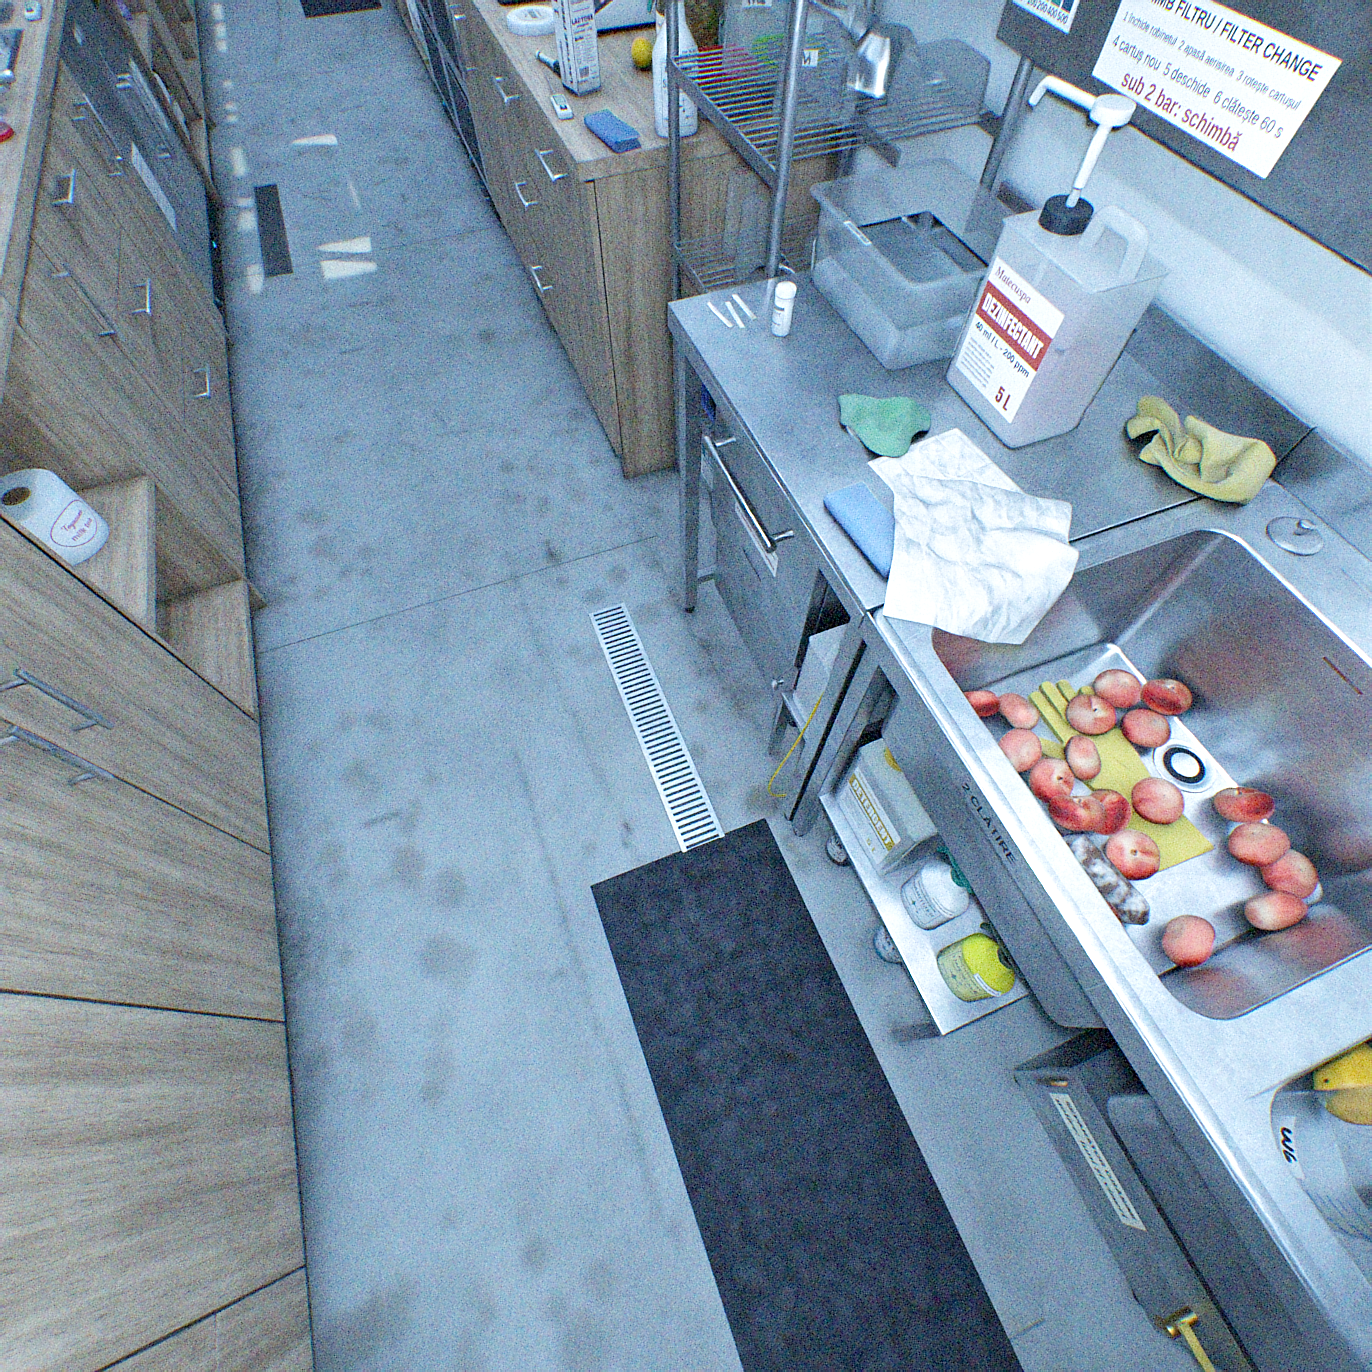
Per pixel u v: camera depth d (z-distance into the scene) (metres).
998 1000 1.184
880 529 0.892
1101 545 0.906
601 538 2.098
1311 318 0.876
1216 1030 0.618
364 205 3.100
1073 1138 1.193
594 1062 1.390
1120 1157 1.073
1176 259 1.006
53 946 0.874
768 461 0.993
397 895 1.558
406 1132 1.331
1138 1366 1.164
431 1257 1.236
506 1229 1.256
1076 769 0.981
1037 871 0.690
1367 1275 0.742
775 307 1.099
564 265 1.958
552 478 2.228
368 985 1.463
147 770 1.179
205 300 2.364
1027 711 1.022
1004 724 1.077
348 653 1.888
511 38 1.770
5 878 0.839
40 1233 0.737
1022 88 1.121
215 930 1.216
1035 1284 1.217
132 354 1.667
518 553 2.068
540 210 2.026
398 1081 1.374
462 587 2.003
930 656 0.819
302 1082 1.374
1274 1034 0.616
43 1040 0.816
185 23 3.854
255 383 2.471
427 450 2.295
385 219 3.039
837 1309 1.196
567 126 1.520
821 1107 1.346
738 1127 1.330
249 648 1.754
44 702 0.999
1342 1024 0.620
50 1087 0.805
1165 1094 0.611
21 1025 0.795
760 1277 1.217
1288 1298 0.550
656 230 1.613
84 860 0.972
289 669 1.862
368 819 1.649
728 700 1.812
